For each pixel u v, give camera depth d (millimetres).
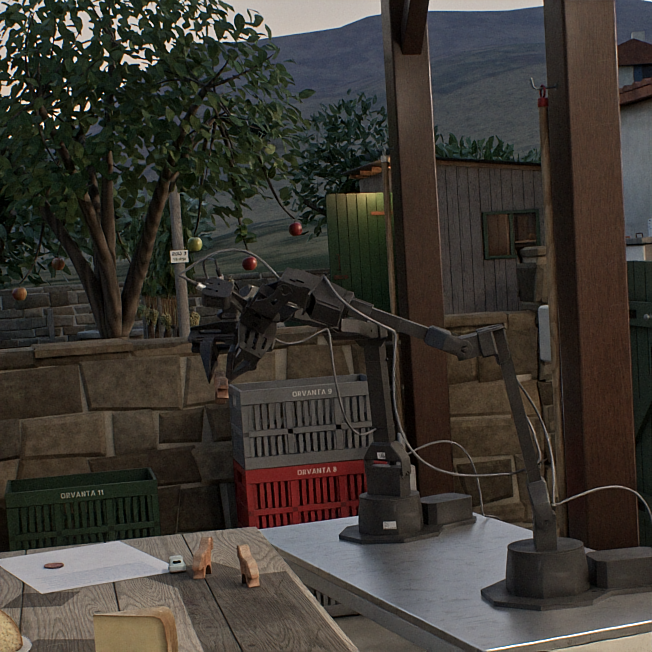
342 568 2630
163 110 6139
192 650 1881
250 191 6205
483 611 2251
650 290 5157
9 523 4723
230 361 2368
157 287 11081
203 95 6216
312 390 4925
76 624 2062
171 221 10545
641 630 2128
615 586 2312
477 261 15263
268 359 5358
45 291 16843
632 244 12388
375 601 2402
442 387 5290
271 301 2301
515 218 17843
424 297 5246
